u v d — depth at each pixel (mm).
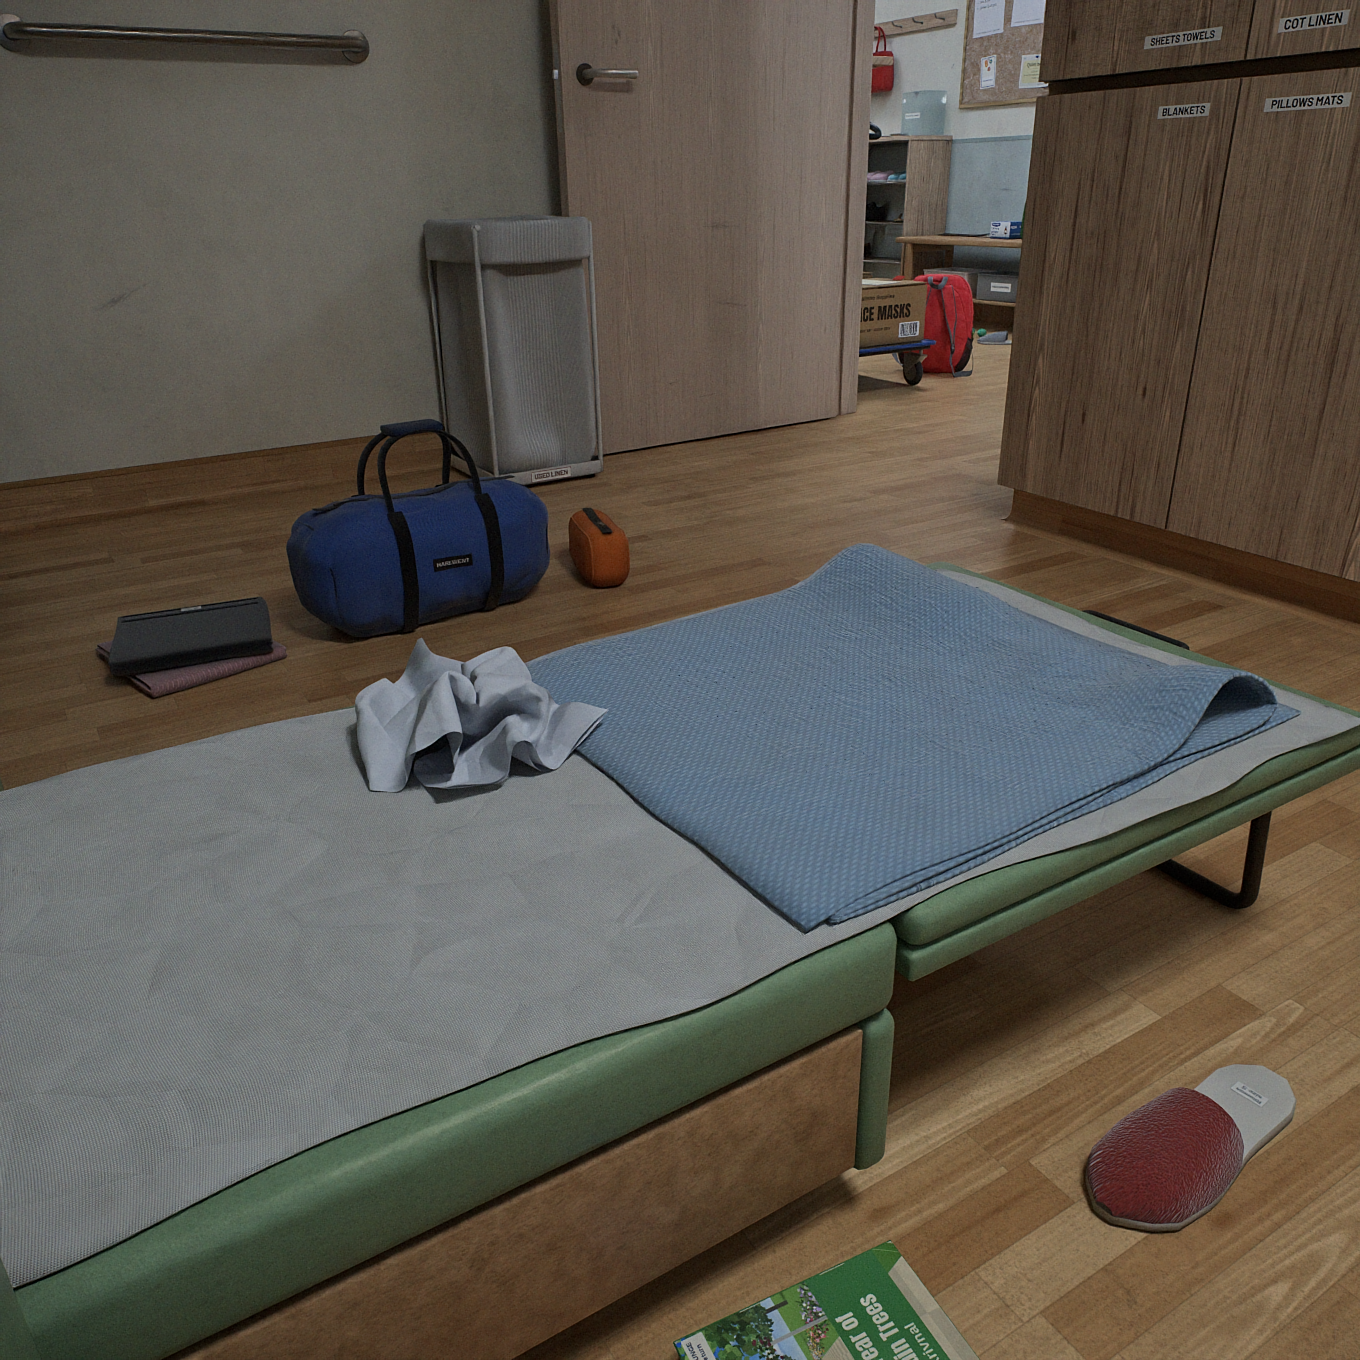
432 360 3137
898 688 1084
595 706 1062
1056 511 2490
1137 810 891
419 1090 630
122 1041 672
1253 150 1876
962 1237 856
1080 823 875
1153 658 1169
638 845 860
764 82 3201
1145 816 883
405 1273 630
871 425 3671
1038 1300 807
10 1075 647
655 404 3363
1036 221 2285
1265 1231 855
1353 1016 1070
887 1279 791
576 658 1161
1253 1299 804
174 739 1663
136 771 985
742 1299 812
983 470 3080
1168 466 2154
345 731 1050
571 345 2935
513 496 2057
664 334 3298
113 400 2754
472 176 3021
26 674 1900
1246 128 1878
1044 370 2355
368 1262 621
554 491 2963
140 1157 590
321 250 2886
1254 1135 923
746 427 3582
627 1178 703
